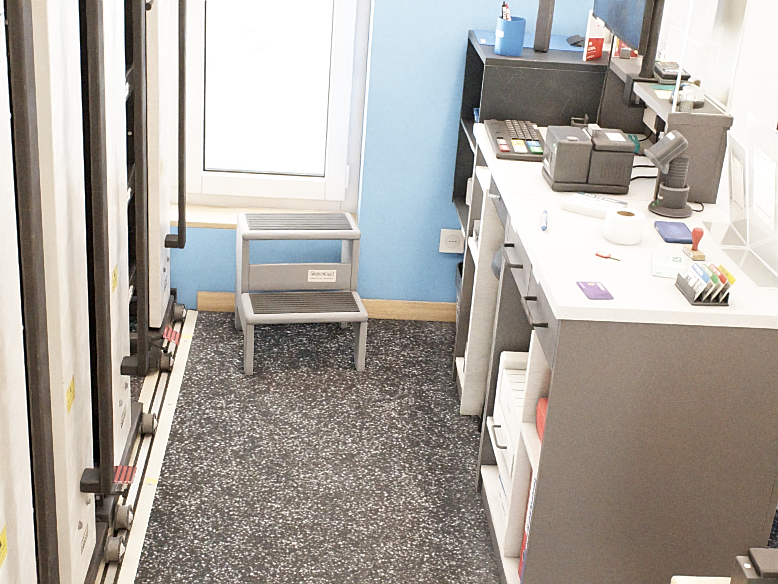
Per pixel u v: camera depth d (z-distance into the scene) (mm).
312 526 2859
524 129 3197
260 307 3545
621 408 2242
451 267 3971
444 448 3250
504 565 2635
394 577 2697
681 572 2408
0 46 1597
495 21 3643
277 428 3283
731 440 2285
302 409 3394
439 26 3639
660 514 2347
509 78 3267
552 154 2777
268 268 3642
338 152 3937
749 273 2367
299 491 2997
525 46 3416
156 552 2717
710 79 2831
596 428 2257
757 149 2347
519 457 2550
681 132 2704
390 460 3170
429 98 3730
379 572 2710
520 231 2542
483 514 2962
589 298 2179
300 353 3729
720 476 2318
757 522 2368
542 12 3327
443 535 2865
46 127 1952
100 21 2005
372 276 3969
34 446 1713
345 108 3877
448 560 2772
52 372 2136
